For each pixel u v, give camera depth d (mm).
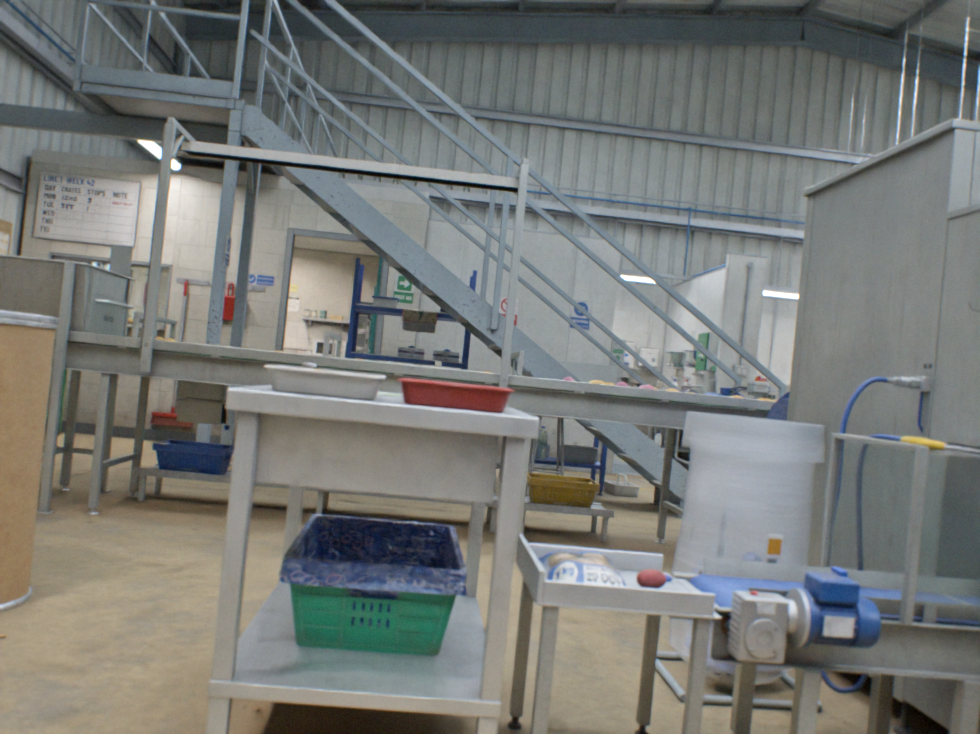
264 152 4727
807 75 13072
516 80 12741
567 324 9271
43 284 4367
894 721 2529
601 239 9303
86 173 8157
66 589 3037
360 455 1789
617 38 12581
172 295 8204
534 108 12752
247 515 1733
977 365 2242
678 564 2717
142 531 4118
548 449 7606
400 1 12471
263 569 3619
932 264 2486
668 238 12876
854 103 13120
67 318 4319
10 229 7836
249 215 6950
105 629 2656
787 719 2464
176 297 8207
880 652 1939
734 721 2242
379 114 12594
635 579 2159
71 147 9152
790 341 12933
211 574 3450
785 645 1924
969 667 1954
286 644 1990
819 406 3120
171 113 6738
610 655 2909
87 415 8142
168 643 2589
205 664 2446
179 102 6175
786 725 2417
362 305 7115
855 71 12098
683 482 6437
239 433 1731
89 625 2678
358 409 1732
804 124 13063
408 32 12458
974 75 13046
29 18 7645
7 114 6616
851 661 1935
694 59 12924
